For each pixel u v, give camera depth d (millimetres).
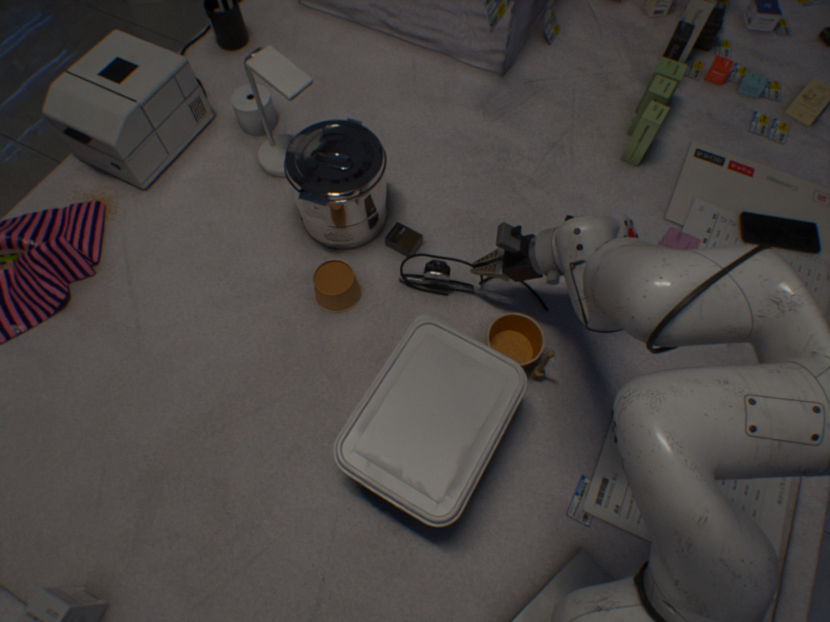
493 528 827
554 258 786
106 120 987
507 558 809
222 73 1266
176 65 1040
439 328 832
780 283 414
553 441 888
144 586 786
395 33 1325
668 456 351
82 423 893
